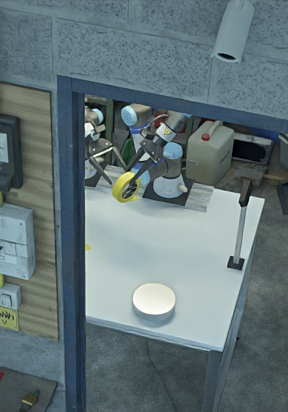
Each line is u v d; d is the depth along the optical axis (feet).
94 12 6.988
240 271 11.308
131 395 13.206
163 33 6.937
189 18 6.780
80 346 9.814
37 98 7.614
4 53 7.480
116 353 13.797
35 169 8.123
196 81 7.107
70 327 9.430
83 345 9.794
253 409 13.099
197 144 16.489
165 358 13.759
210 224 11.960
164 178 12.103
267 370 13.657
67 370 9.900
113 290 10.974
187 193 12.294
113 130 17.744
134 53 7.113
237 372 13.606
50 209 8.381
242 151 17.798
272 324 14.370
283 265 15.406
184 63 7.038
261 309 14.609
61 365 9.874
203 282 11.136
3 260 8.715
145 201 12.267
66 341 9.592
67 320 9.373
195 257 11.469
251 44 6.768
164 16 6.830
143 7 6.833
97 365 13.606
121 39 7.065
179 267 11.320
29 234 8.502
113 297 10.885
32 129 7.842
